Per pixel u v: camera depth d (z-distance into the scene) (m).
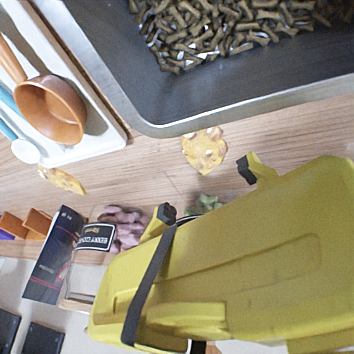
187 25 0.138
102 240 0.305
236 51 0.137
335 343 0.060
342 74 0.087
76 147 0.257
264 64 0.119
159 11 0.122
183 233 0.138
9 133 0.228
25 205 0.442
